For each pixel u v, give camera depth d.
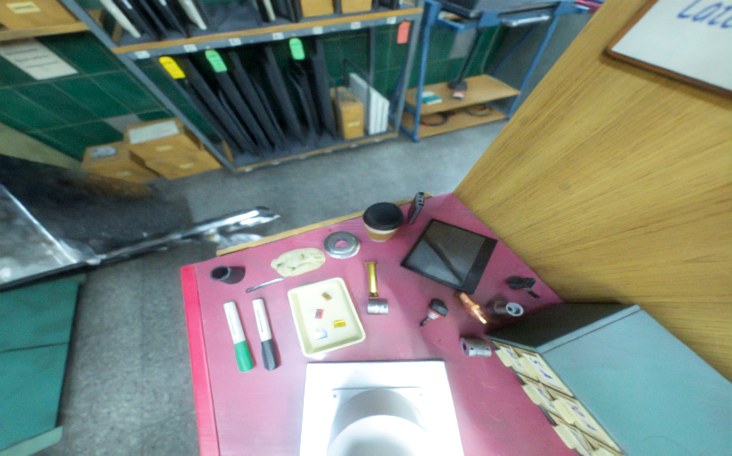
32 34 0.892
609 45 0.177
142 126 1.429
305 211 1.452
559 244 0.305
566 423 0.239
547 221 0.304
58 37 1.052
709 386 0.203
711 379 0.206
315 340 0.317
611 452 0.196
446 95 1.738
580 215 0.262
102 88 1.282
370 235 0.370
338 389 0.277
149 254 1.182
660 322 0.242
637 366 0.212
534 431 0.262
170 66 0.921
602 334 0.228
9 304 0.903
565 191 0.265
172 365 0.993
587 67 0.198
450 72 1.948
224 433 0.267
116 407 0.916
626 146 0.200
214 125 1.411
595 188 0.236
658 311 0.239
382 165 1.677
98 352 1.027
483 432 0.263
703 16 0.137
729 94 0.142
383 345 0.314
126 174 1.529
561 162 0.253
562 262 0.314
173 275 1.227
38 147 1.383
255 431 0.267
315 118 1.596
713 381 0.205
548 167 0.269
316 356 0.309
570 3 1.167
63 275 0.982
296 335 0.324
